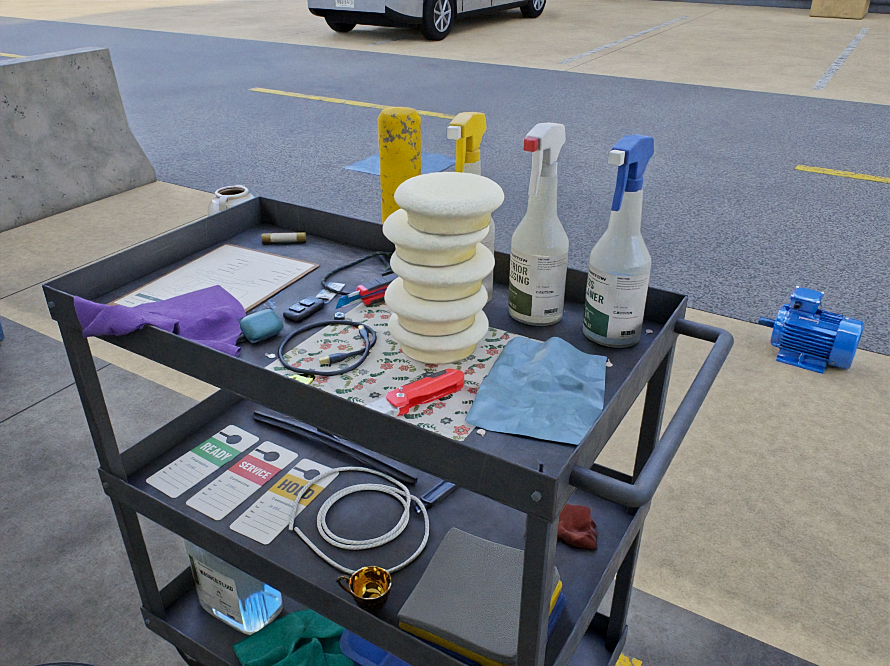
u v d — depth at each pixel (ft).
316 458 4.870
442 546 3.901
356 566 4.062
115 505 4.618
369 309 4.024
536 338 3.747
